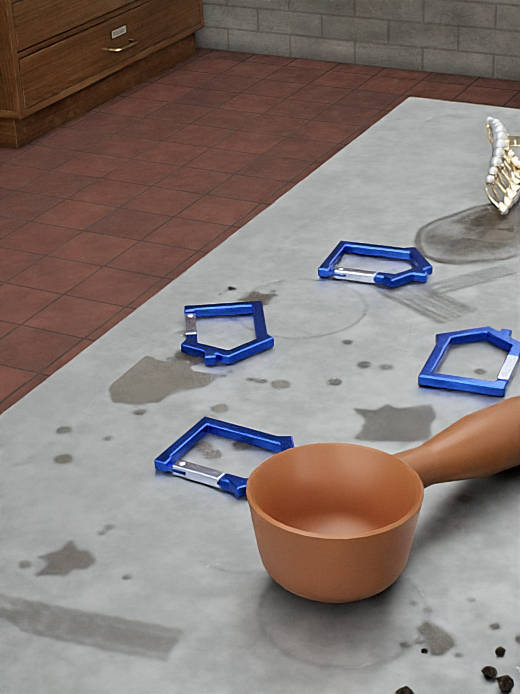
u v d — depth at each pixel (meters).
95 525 0.517
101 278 2.870
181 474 0.542
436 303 0.676
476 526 0.507
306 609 0.468
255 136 3.649
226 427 0.567
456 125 0.917
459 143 0.885
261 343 0.634
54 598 0.478
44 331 2.658
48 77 3.642
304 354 0.633
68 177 3.420
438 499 0.524
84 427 0.582
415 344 0.638
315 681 0.435
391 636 0.454
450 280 0.700
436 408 0.585
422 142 0.889
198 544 0.504
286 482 0.492
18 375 2.501
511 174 0.799
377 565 0.452
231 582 0.483
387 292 0.690
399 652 0.446
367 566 0.451
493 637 0.451
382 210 0.787
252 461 0.553
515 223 0.762
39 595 0.480
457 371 0.614
